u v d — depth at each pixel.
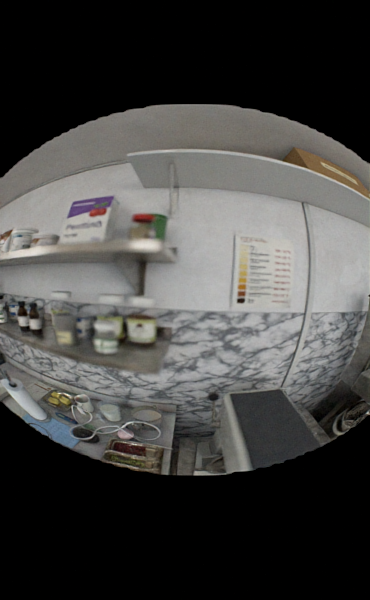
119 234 0.587
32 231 0.445
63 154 0.336
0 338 0.630
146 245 0.333
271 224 0.580
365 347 0.466
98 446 0.237
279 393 0.445
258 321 0.603
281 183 0.450
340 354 0.614
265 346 0.610
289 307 0.589
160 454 0.274
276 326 0.604
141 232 0.382
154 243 0.333
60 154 0.323
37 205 0.574
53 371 0.633
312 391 0.631
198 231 0.585
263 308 0.602
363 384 0.344
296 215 0.575
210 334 0.608
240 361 0.615
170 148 0.481
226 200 0.575
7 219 0.576
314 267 0.574
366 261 0.583
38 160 0.270
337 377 0.626
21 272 0.600
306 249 0.585
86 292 0.603
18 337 0.353
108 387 0.632
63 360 0.625
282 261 0.578
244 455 0.154
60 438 0.165
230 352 0.612
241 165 0.380
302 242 0.583
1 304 0.407
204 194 0.574
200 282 0.597
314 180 0.363
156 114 0.182
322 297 0.597
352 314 0.600
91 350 0.395
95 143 0.337
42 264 0.596
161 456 0.258
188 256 0.592
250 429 0.270
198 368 0.618
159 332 0.600
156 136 0.372
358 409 0.301
